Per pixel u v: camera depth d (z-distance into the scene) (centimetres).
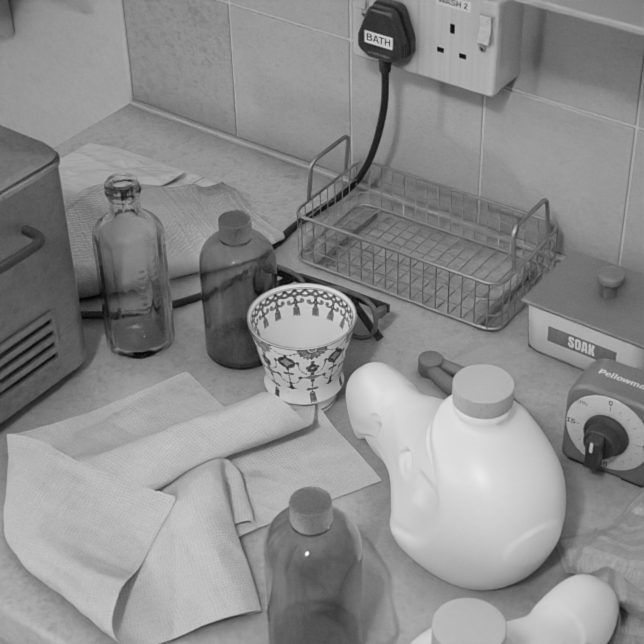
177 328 123.4
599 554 97.9
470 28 118.2
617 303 115.8
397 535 99.8
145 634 95.9
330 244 133.3
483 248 132.2
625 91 117.4
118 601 98.4
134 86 154.8
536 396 115.1
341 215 137.2
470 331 122.1
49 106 167.4
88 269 127.2
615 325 113.5
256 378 117.7
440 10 119.1
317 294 114.0
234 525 102.1
